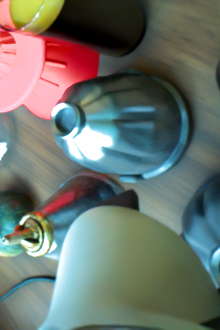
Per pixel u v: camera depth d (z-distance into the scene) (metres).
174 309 0.106
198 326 0.093
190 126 0.307
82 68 0.378
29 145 0.449
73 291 0.114
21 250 0.414
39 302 0.424
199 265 0.132
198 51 0.312
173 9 0.330
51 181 0.421
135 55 0.354
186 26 0.321
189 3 0.320
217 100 0.300
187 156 0.314
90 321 0.100
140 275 0.113
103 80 0.286
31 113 0.450
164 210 0.326
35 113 0.431
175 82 0.325
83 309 0.105
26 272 0.441
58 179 0.414
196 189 0.308
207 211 0.246
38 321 0.424
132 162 0.288
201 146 0.306
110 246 0.124
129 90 0.283
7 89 0.362
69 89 0.294
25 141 0.454
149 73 0.343
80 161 0.290
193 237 0.249
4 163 0.480
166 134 0.291
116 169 0.292
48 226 0.311
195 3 0.316
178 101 0.309
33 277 0.429
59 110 0.279
